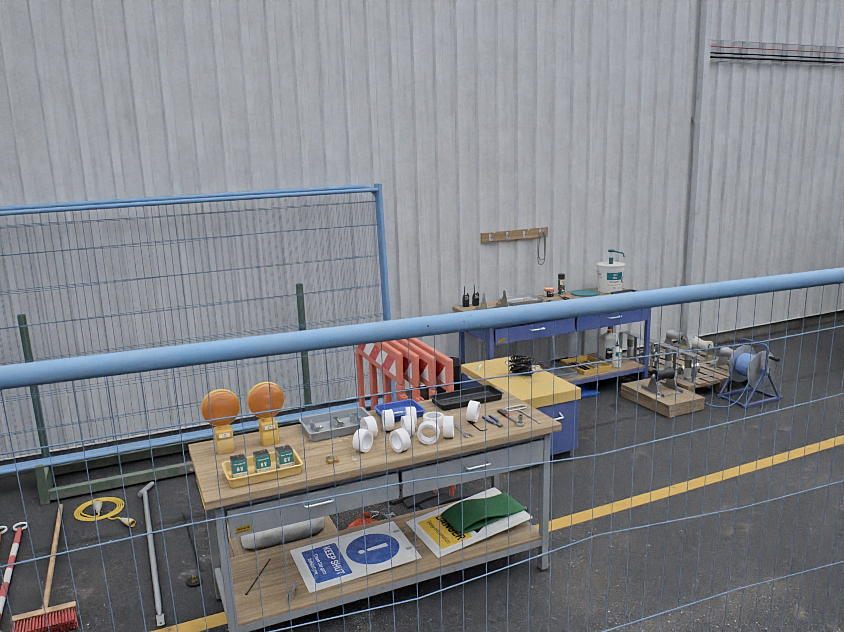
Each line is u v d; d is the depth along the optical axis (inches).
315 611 129.50
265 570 139.24
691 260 287.06
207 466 127.31
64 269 189.65
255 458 121.70
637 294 56.20
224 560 119.69
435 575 139.00
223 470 125.54
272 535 151.54
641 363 268.74
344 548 145.26
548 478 145.23
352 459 128.26
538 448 141.92
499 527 148.87
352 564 139.58
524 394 194.00
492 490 163.36
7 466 191.60
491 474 138.49
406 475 130.48
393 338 49.61
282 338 46.94
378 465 126.22
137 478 194.06
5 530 170.98
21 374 41.76
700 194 281.02
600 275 259.58
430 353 179.52
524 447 140.39
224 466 122.69
